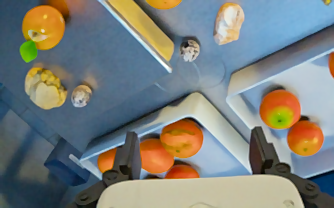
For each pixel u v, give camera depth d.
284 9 0.348
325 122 0.443
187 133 0.471
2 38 0.401
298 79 0.405
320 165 0.464
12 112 2.262
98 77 0.407
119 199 0.146
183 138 0.470
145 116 0.529
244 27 0.380
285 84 0.416
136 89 0.405
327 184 1.708
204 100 0.466
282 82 0.416
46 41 0.321
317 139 0.417
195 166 0.596
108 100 0.433
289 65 0.348
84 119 0.478
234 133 0.496
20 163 2.164
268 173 0.176
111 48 0.368
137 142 0.218
